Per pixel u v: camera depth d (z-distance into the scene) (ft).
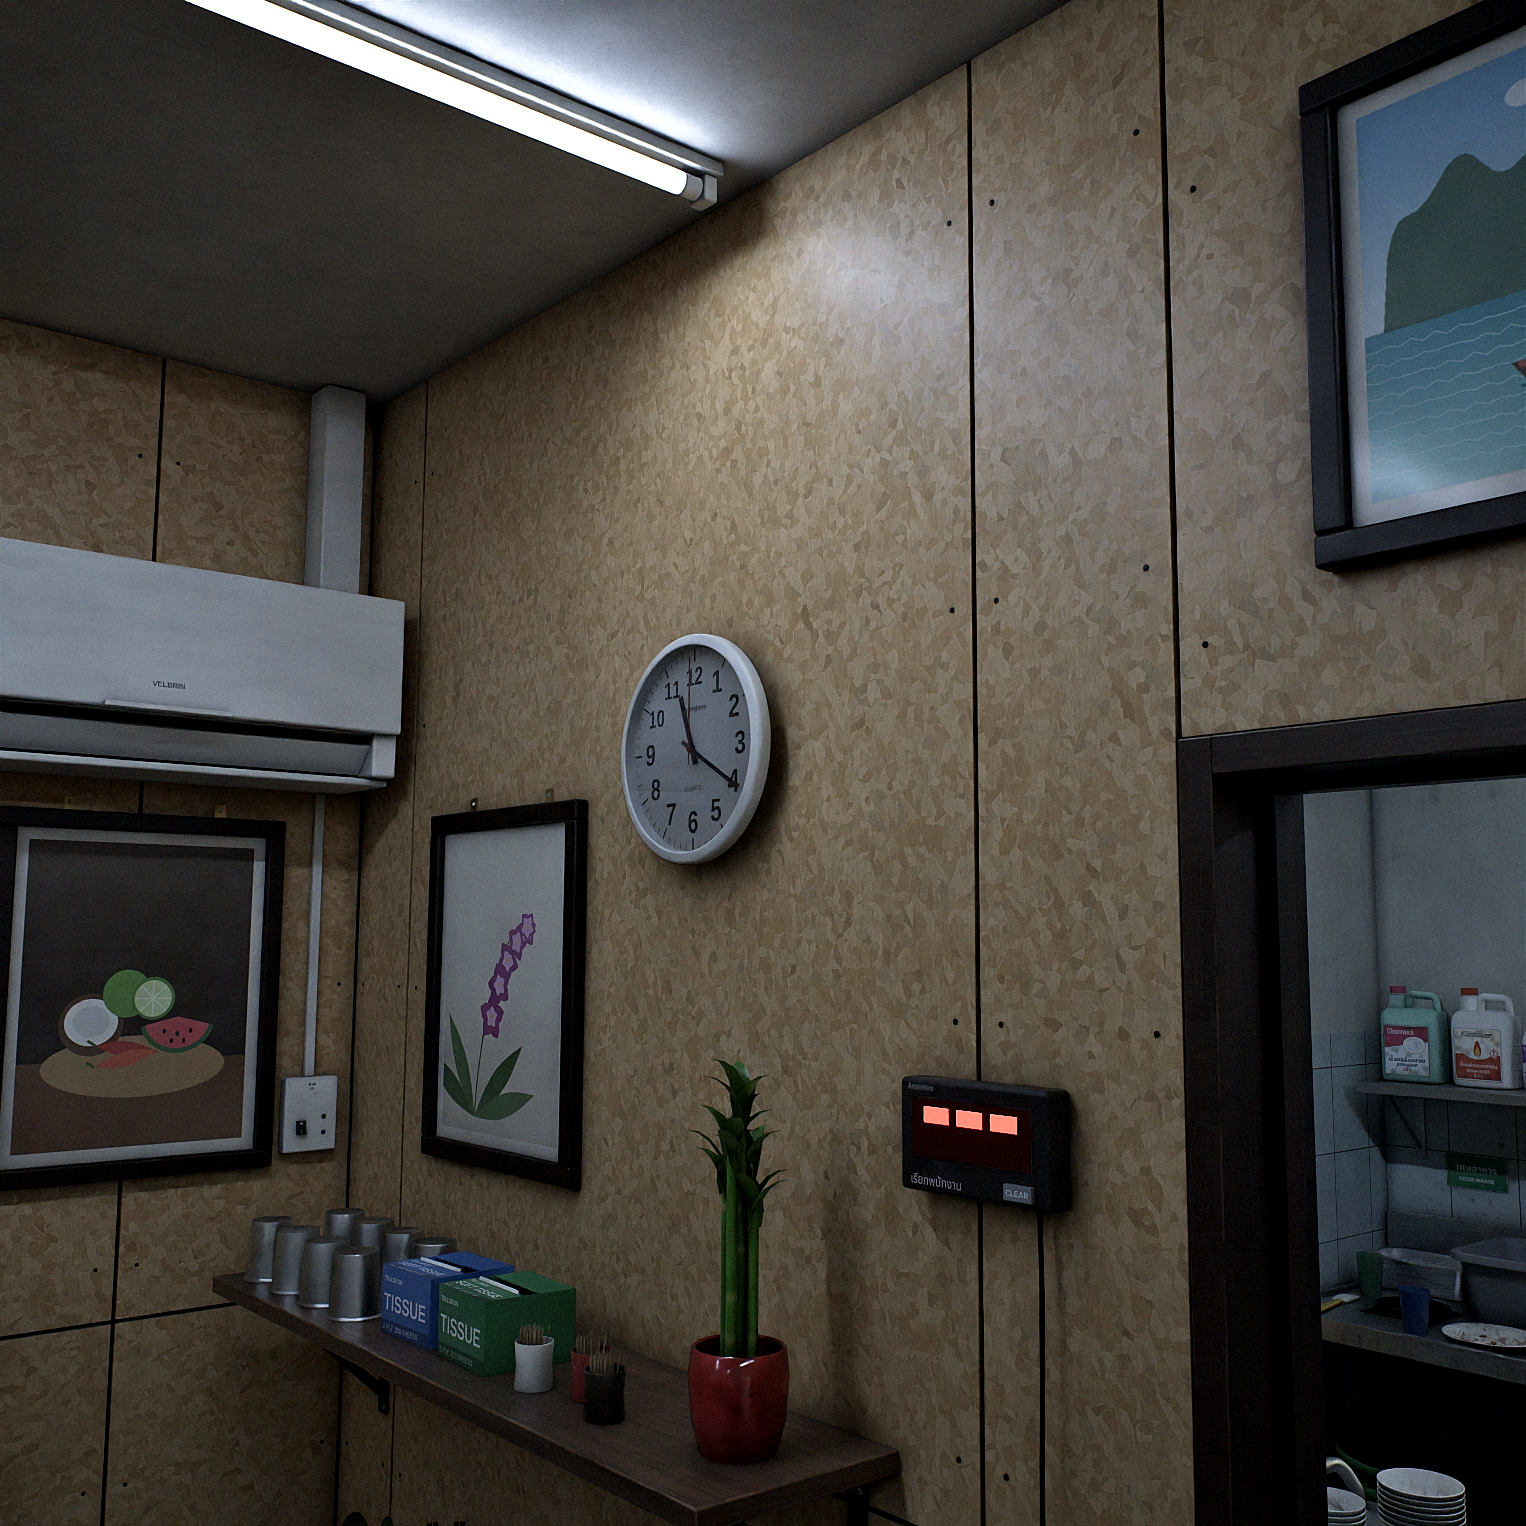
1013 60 5.106
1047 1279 4.599
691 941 6.098
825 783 5.551
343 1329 6.479
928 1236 4.987
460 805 7.665
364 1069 8.266
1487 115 3.790
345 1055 8.358
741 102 5.543
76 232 6.608
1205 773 4.295
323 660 7.668
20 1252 7.235
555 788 6.982
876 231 5.573
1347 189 4.073
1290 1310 4.246
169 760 7.524
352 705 7.749
